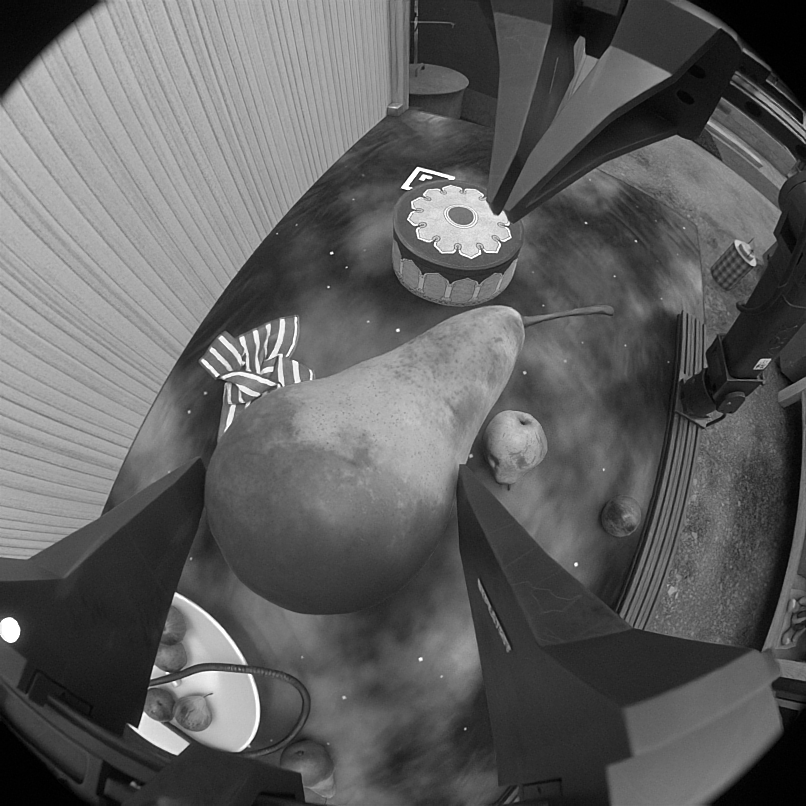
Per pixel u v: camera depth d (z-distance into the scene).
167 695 0.315
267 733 0.334
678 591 1.037
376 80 0.576
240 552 0.077
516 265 0.542
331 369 0.490
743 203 1.820
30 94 0.099
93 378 0.352
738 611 0.966
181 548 0.086
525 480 0.441
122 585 0.062
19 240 0.183
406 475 0.084
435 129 0.674
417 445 0.089
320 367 0.491
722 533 1.091
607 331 0.506
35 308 0.235
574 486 0.436
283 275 0.541
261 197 0.505
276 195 0.536
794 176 0.116
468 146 0.651
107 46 0.134
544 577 0.056
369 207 0.586
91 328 0.323
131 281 0.354
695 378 0.411
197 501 0.095
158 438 0.462
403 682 0.364
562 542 0.415
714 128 2.215
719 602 0.996
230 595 0.398
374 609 0.395
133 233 0.322
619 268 0.546
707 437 1.225
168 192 0.338
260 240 0.561
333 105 0.519
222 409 0.468
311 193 0.603
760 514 1.098
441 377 0.101
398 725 0.344
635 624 0.355
